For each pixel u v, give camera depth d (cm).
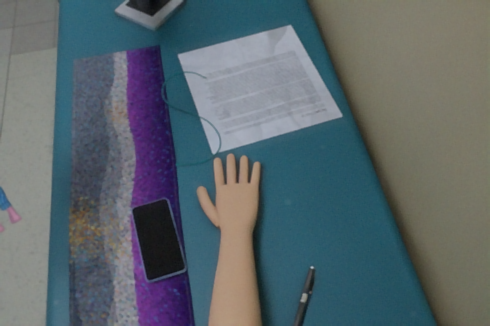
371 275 93.2
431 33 80.3
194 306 91.9
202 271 95.6
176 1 139.0
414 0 84.1
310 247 97.1
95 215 103.8
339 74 137.8
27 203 189.9
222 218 98.0
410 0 85.6
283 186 105.2
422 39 83.8
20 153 203.6
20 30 246.6
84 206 105.2
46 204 189.2
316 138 111.7
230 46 129.8
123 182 108.0
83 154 112.8
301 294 91.1
